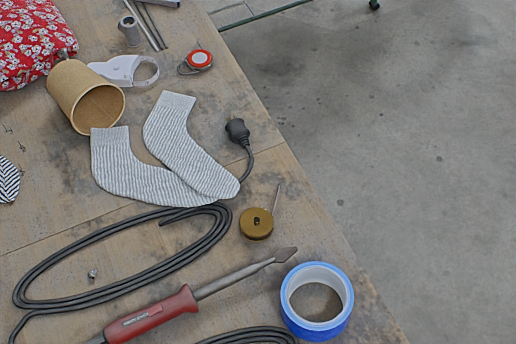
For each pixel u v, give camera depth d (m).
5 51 1.043
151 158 0.990
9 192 0.956
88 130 1.008
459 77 2.255
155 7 1.179
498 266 1.850
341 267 0.884
